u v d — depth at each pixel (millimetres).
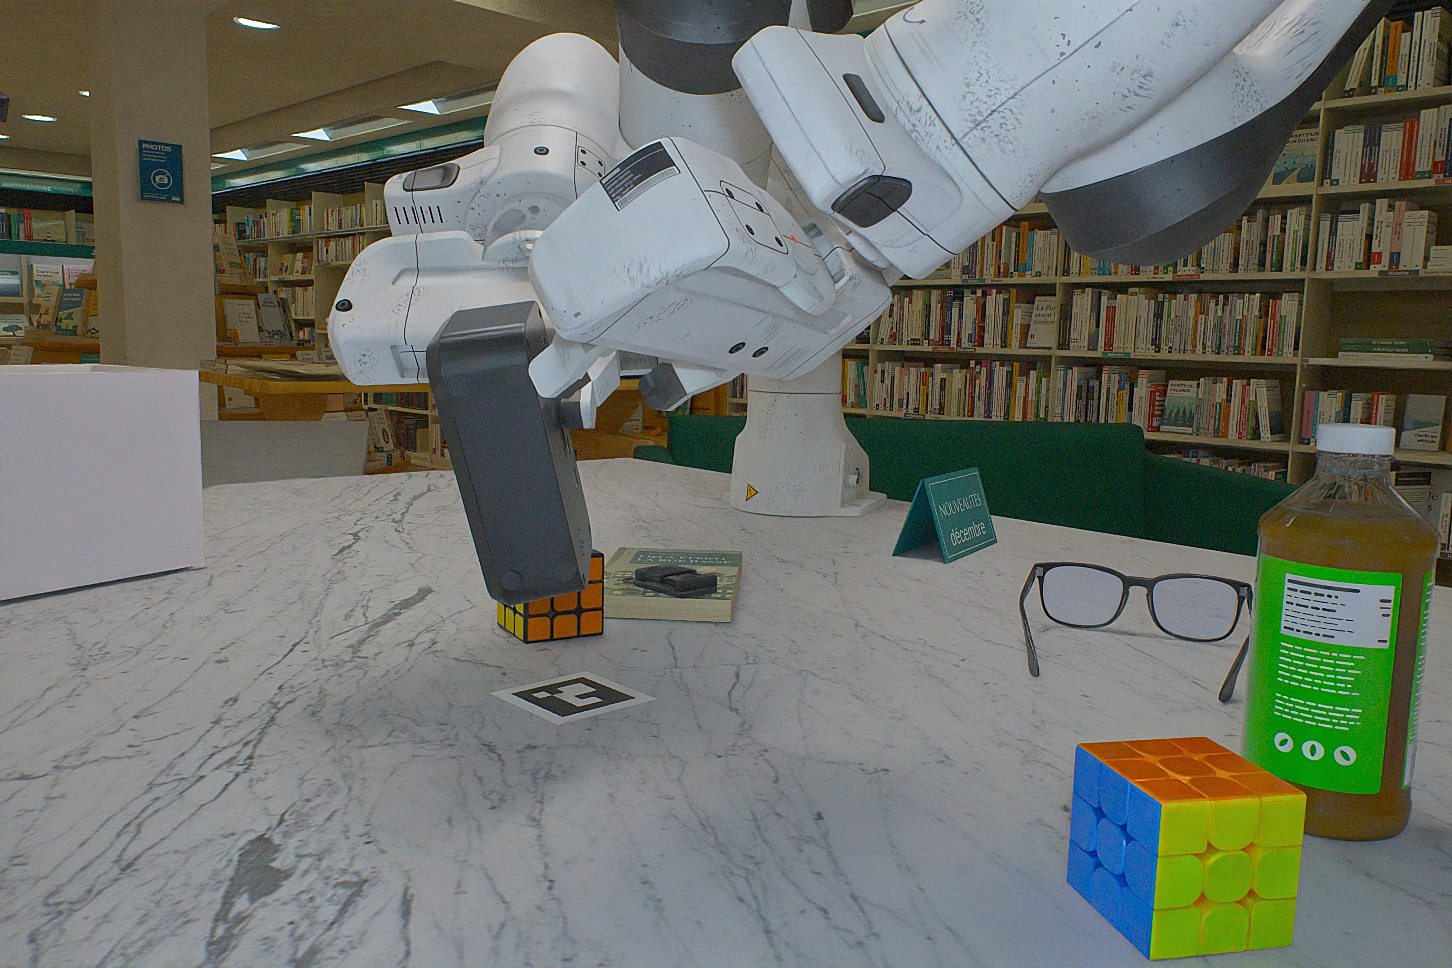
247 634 735
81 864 419
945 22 393
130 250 4008
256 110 7936
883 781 518
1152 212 474
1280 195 3703
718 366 501
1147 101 390
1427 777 542
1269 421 3800
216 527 1115
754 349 501
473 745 549
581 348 444
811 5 975
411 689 632
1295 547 466
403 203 620
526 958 364
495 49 5306
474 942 373
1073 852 418
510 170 609
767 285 445
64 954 359
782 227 459
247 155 9065
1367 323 3761
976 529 1108
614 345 429
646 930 383
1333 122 3660
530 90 664
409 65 6449
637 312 412
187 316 4167
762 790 504
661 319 427
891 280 545
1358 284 3771
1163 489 2884
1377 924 401
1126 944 383
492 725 578
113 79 3919
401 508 1264
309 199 9427
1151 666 718
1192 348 3963
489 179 614
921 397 4816
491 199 619
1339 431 468
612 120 679
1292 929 381
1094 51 372
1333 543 454
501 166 616
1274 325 3759
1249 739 493
